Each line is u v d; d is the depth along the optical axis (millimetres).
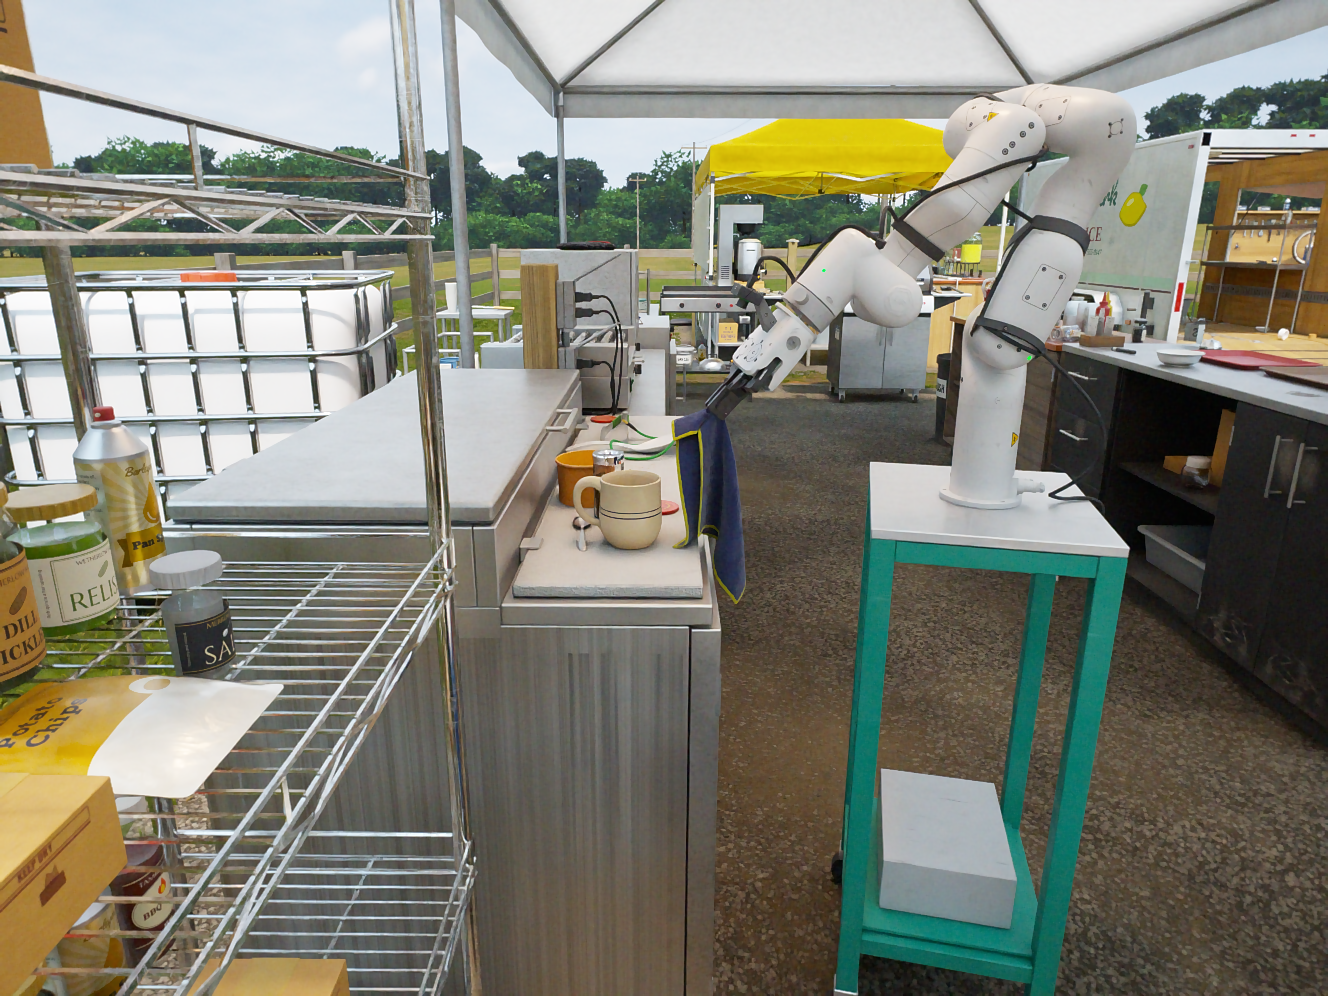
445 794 1184
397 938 1255
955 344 5308
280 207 525
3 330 2766
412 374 2061
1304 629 2322
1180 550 3111
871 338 6996
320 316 2902
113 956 823
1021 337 1180
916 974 1611
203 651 687
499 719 1150
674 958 1261
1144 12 3975
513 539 1199
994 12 4816
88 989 806
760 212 9232
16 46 586
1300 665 2336
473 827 1199
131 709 578
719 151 8483
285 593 1100
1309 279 9645
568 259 3023
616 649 1119
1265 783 2181
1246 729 2421
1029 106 1202
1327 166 9391
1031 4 4430
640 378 3002
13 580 677
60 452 2888
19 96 589
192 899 432
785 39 5068
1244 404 2566
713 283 10542
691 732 1158
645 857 1211
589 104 5631
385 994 1285
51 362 2806
